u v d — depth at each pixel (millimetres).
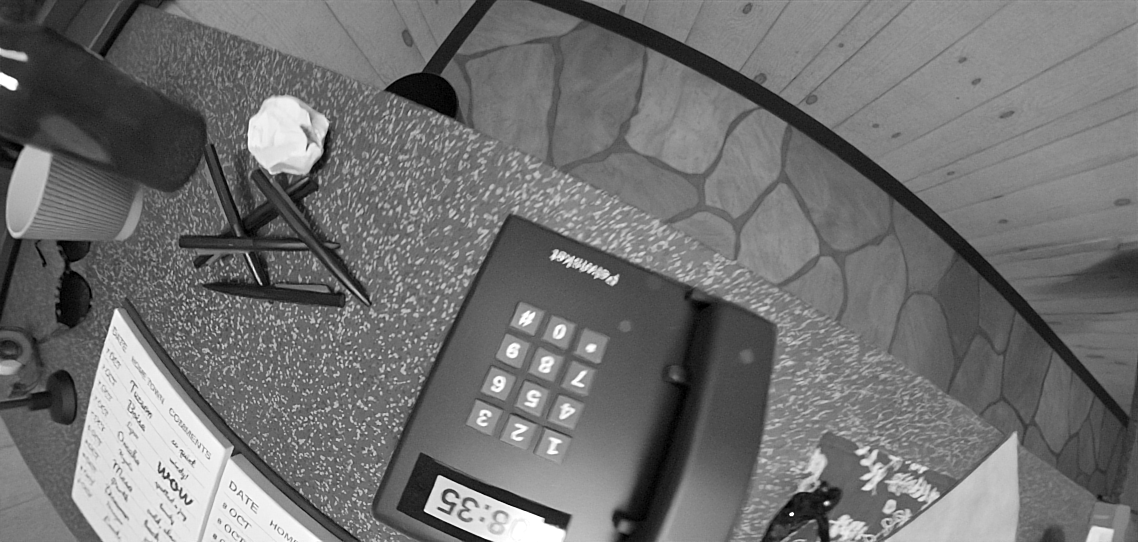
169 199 260
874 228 1204
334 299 239
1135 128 342
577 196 260
